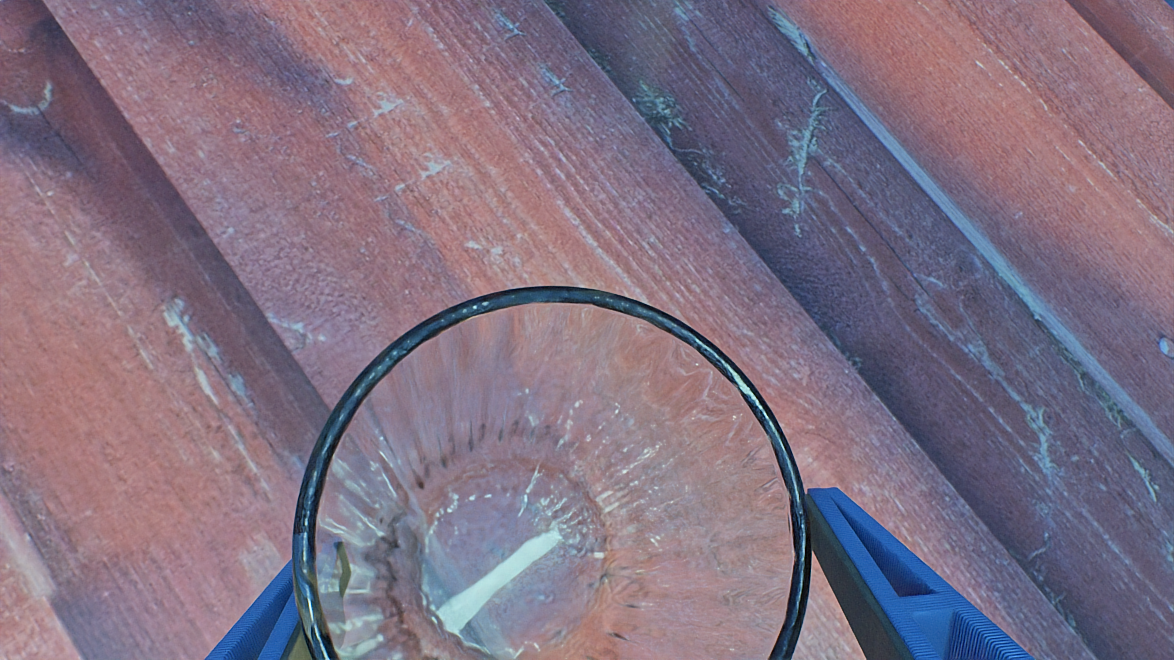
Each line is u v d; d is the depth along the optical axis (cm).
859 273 22.8
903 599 7.8
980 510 20.9
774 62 24.9
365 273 19.9
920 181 24.4
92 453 17.3
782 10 25.7
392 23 22.7
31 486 16.9
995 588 20.3
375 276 20.0
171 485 17.4
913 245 23.5
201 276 19.1
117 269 18.8
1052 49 27.5
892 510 20.5
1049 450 22.0
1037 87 26.7
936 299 23.0
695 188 22.7
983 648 7.3
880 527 9.1
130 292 18.7
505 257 20.8
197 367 18.4
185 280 19.0
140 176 19.7
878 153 24.4
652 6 24.7
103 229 19.1
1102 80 27.5
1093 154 26.2
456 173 21.4
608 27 24.1
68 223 18.9
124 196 19.4
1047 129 26.2
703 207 22.5
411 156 21.3
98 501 17.0
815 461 20.5
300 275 19.6
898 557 8.5
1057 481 21.7
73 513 16.9
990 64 26.7
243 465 17.8
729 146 23.4
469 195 21.2
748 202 22.9
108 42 20.8
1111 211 25.5
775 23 25.5
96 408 17.7
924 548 20.3
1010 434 21.9
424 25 22.9
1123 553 21.3
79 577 16.5
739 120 23.8
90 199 19.2
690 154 23.1
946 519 20.7
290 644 8.0
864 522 9.2
